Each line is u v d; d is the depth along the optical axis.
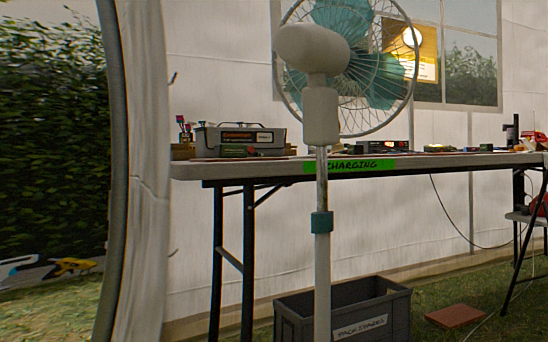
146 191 1.078
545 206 1.786
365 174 1.520
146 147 1.077
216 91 1.881
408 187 2.449
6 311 2.645
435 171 1.704
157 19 0.778
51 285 2.999
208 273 1.859
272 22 2.017
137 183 1.362
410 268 2.450
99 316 1.699
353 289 1.849
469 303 2.159
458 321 1.896
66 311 2.479
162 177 0.809
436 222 2.565
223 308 1.891
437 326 1.894
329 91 1.106
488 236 2.820
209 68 1.868
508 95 2.955
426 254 2.519
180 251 1.805
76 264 3.119
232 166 1.220
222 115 1.892
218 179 1.248
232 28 1.922
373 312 1.618
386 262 2.359
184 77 1.818
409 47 2.369
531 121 3.096
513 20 2.995
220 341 1.851
